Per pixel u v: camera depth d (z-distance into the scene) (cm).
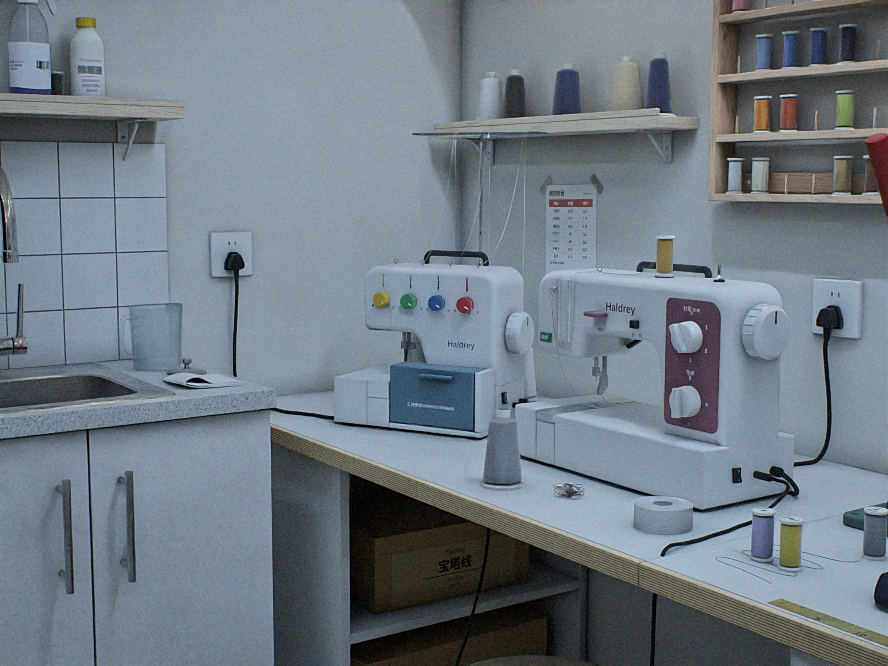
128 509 179.5
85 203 218.4
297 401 238.9
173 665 190.7
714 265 205.9
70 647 181.0
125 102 208.3
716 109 196.8
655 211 216.7
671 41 210.8
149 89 223.8
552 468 183.5
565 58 234.1
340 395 214.7
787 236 192.7
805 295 190.6
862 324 182.2
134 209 223.7
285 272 243.3
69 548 174.9
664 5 211.6
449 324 209.3
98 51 209.3
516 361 213.8
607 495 167.8
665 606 221.1
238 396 190.6
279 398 242.2
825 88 184.9
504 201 253.0
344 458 193.6
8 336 205.4
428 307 210.8
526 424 187.8
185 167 229.2
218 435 191.2
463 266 215.4
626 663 230.9
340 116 246.8
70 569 175.3
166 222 227.4
